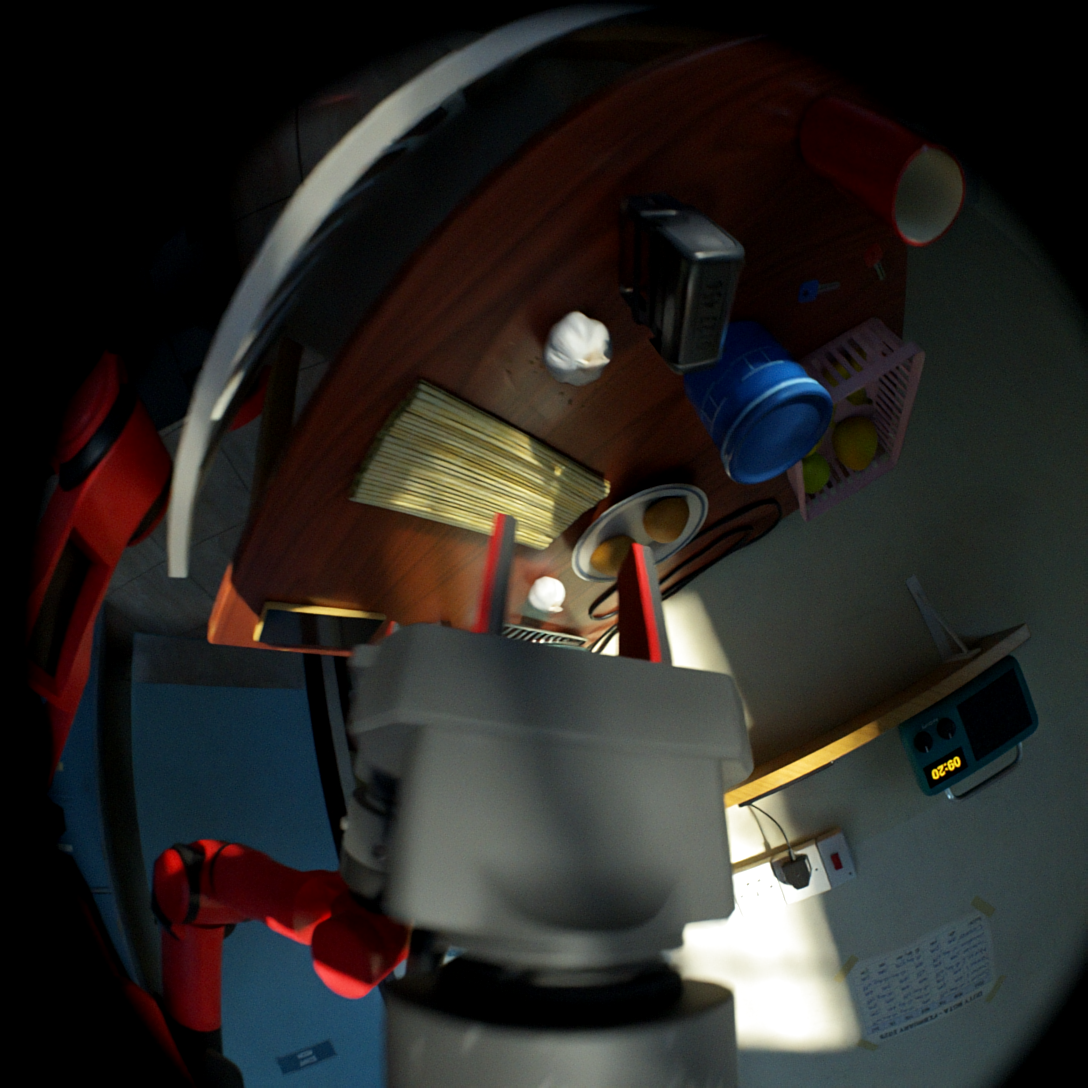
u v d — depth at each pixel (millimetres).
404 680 92
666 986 76
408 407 269
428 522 400
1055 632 474
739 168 187
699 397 342
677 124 155
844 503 699
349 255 358
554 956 70
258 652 1550
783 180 197
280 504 291
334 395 241
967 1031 434
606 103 136
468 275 212
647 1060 54
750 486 588
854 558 685
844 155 142
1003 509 537
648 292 223
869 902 606
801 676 720
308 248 213
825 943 634
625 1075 51
